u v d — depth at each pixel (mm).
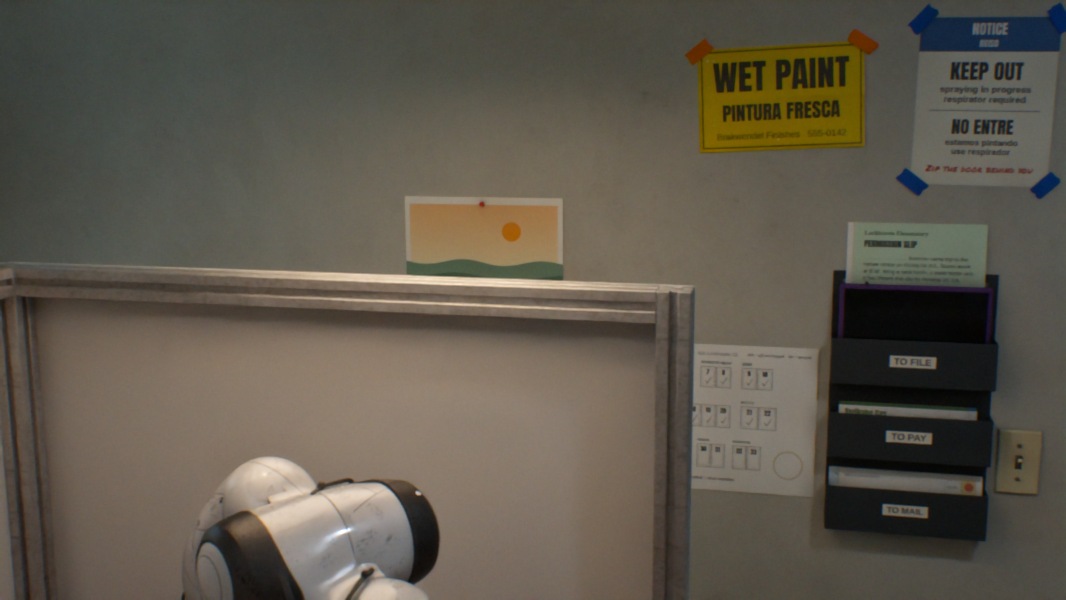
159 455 1562
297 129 2187
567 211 2087
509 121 2086
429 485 1465
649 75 2012
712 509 2115
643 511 1397
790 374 2038
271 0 2156
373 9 2112
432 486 1464
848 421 1987
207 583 923
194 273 1462
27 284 1535
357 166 2170
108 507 1598
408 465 1468
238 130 2217
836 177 1965
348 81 2147
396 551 986
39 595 1605
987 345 1911
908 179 1935
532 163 2088
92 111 2285
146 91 2250
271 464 1060
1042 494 1970
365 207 2180
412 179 2148
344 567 946
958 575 2027
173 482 1564
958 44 1883
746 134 1987
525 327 1397
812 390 2033
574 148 2065
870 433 1981
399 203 2162
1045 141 1875
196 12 2197
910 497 1983
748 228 2015
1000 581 2012
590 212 2078
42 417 1597
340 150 2173
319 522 954
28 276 1522
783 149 1978
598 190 2067
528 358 1402
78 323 1561
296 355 1483
